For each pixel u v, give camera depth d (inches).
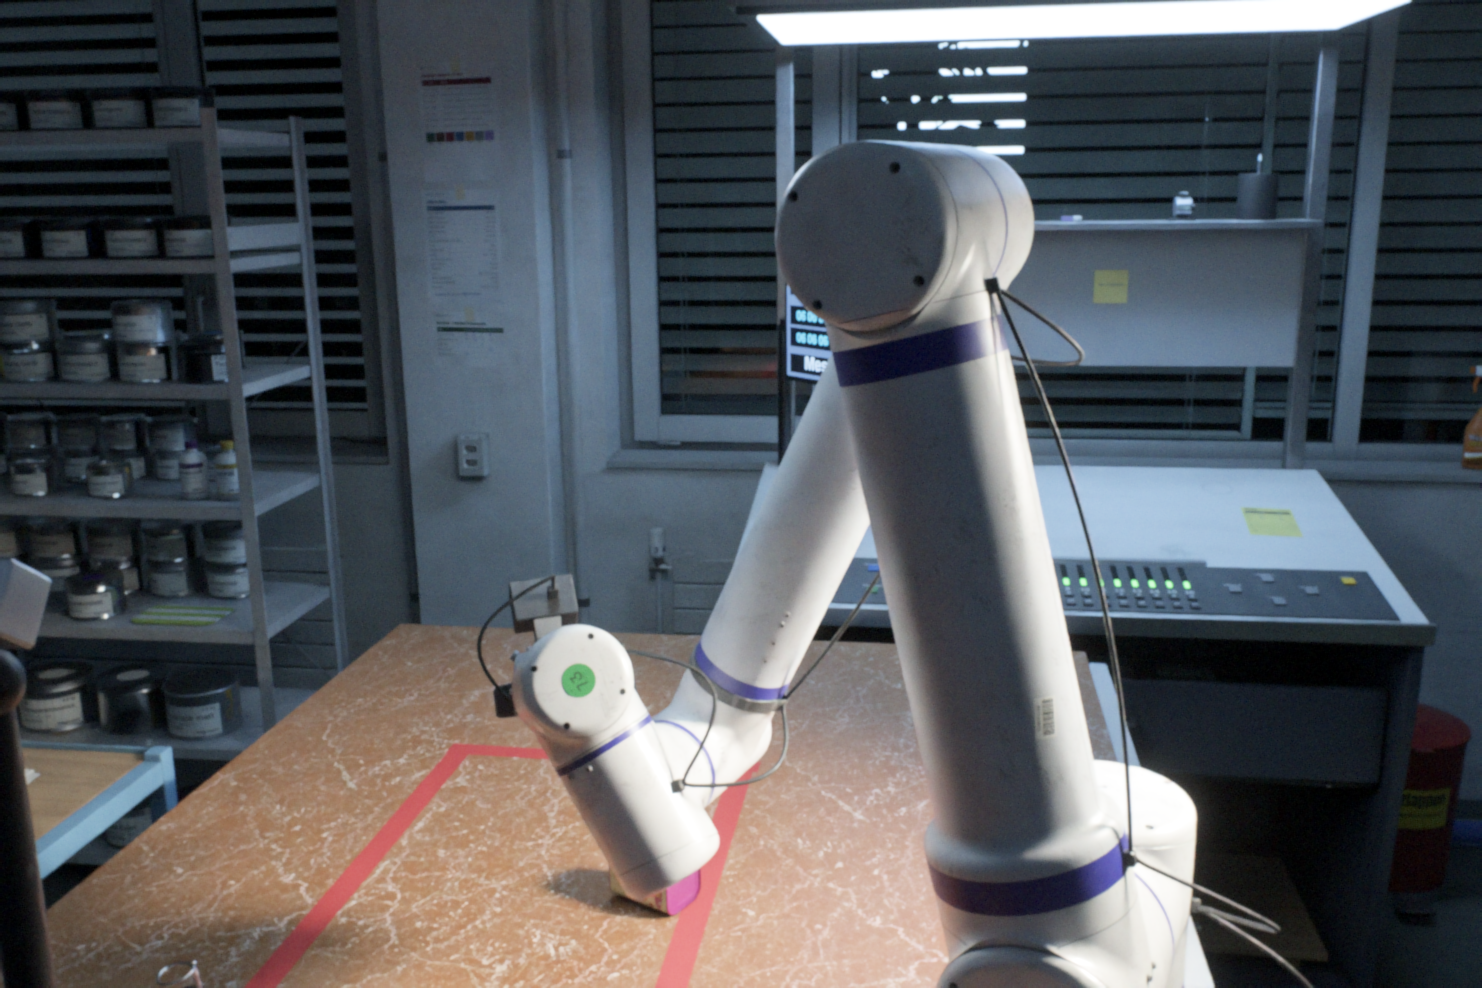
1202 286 117.14
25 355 117.95
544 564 141.62
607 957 56.06
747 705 49.08
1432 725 122.43
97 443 129.79
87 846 128.50
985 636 37.17
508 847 65.52
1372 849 99.69
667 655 92.03
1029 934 37.69
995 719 37.48
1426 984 111.50
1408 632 91.31
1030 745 37.57
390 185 134.48
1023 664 37.37
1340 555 102.65
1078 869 37.56
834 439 44.72
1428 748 119.42
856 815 68.36
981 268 36.94
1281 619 92.51
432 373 138.46
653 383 147.81
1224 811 126.97
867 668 89.06
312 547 151.97
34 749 79.59
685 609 143.03
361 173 147.01
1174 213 114.24
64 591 131.65
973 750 37.86
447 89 131.38
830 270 36.20
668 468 143.18
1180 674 113.69
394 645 94.78
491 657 92.10
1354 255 135.19
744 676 48.60
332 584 133.04
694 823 46.05
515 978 54.65
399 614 152.36
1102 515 111.36
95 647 154.32
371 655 92.81
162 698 127.43
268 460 149.60
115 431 127.30
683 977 54.56
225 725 125.43
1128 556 103.83
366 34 137.58
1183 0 93.55
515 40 129.38
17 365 118.01
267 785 72.71
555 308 140.54
